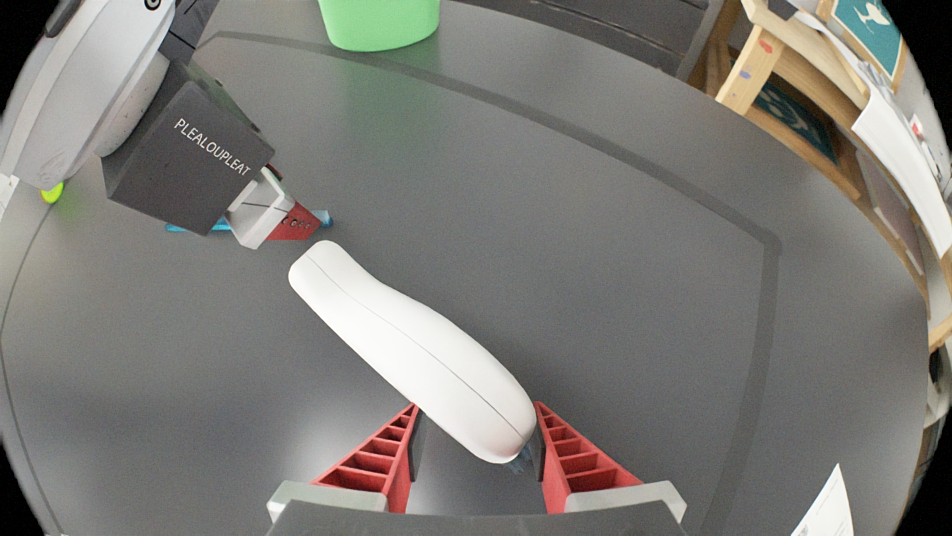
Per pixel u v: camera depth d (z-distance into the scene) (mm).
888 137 277
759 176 313
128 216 264
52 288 222
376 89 337
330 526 52
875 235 299
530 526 54
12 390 149
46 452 141
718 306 242
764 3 373
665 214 278
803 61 365
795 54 368
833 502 159
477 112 323
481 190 280
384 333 115
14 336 183
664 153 312
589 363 222
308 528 51
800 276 258
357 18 328
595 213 274
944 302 361
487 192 279
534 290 243
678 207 283
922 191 250
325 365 215
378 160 291
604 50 398
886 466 158
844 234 290
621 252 259
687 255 261
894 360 215
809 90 397
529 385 215
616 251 259
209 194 125
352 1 307
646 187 290
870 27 309
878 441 176
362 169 287
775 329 234
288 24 425
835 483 167
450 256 252
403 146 299
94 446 165
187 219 123
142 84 78
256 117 320
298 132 308
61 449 151
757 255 265
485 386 105
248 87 348
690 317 237
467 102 329
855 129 338
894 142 269
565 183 287
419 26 364
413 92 335
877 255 283
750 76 455
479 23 413
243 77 359
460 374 104
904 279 271
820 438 190
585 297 242
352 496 74
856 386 207
